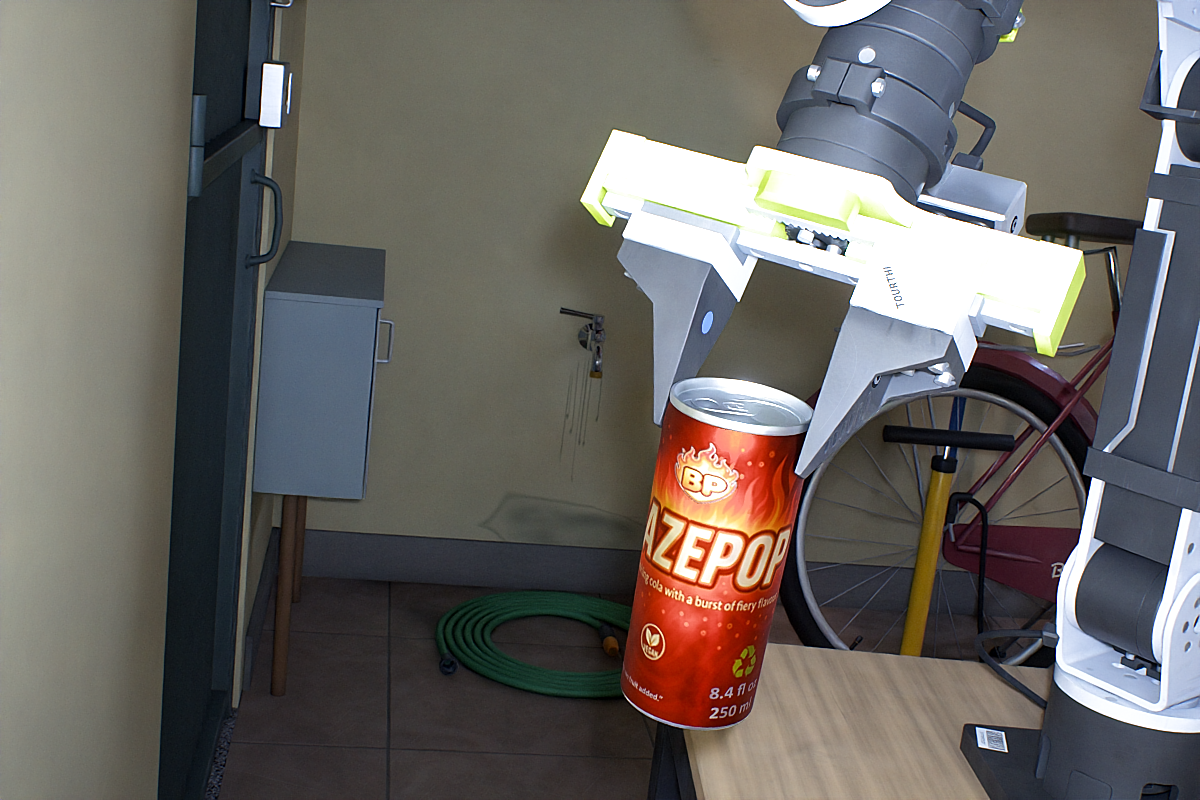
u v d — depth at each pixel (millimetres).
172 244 1209
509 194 2913
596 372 2901
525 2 2825
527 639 2853
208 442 1948
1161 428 747
